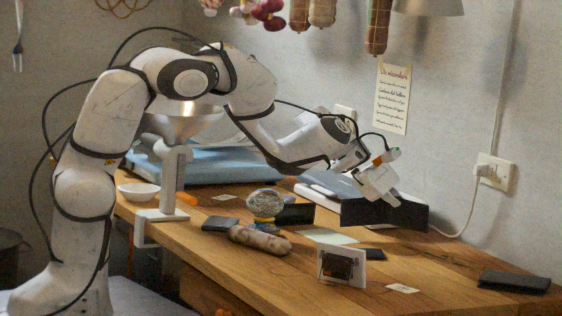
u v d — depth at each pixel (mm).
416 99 3078
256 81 2625
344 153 2853
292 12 3255
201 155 3417
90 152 2559
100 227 2585
